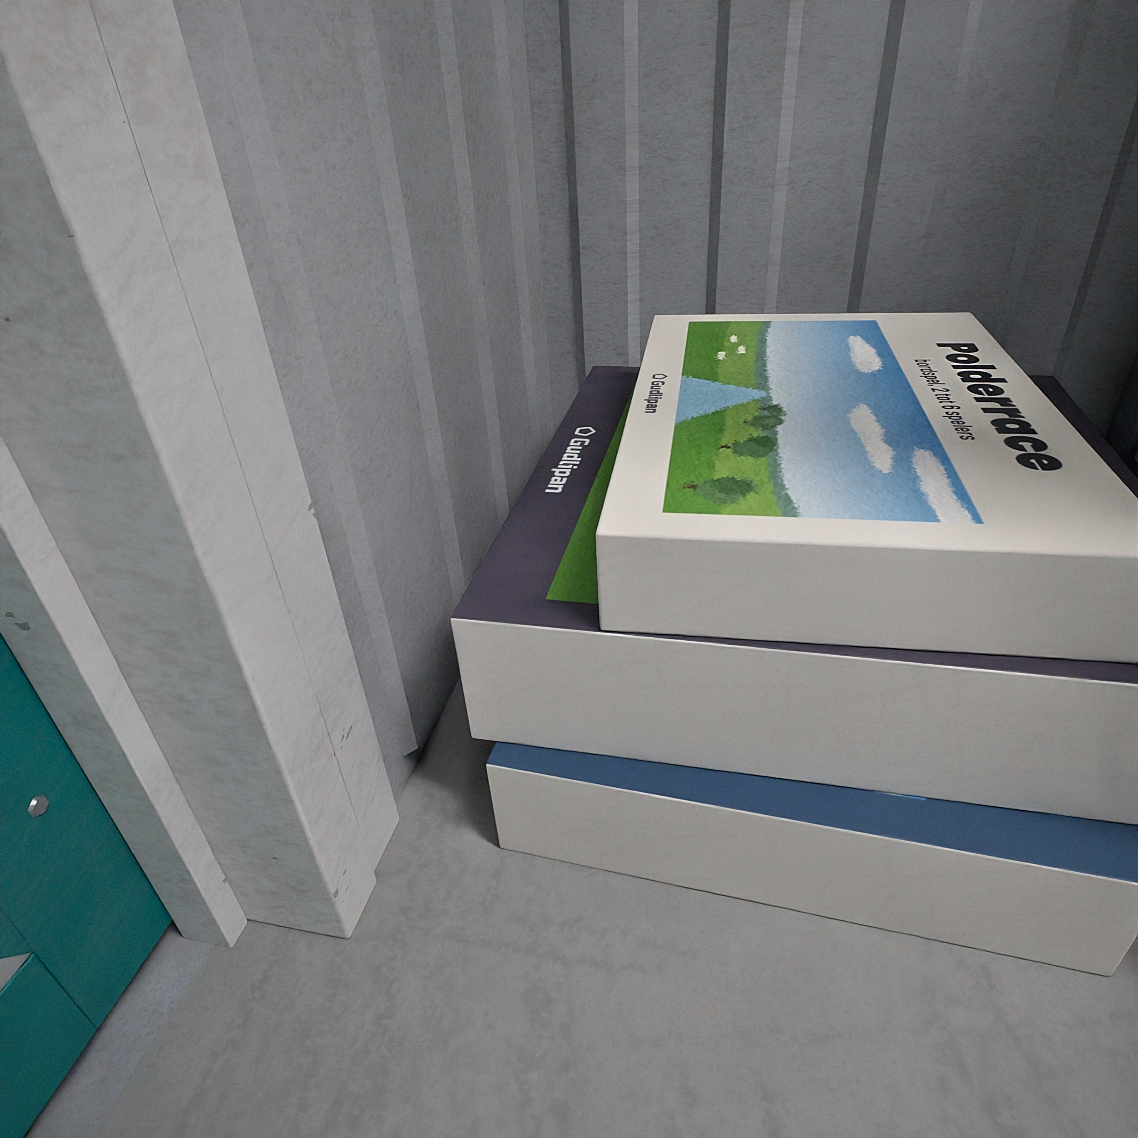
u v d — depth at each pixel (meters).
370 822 0.355
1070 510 0.268
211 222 0.223
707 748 0.320
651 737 0.324
